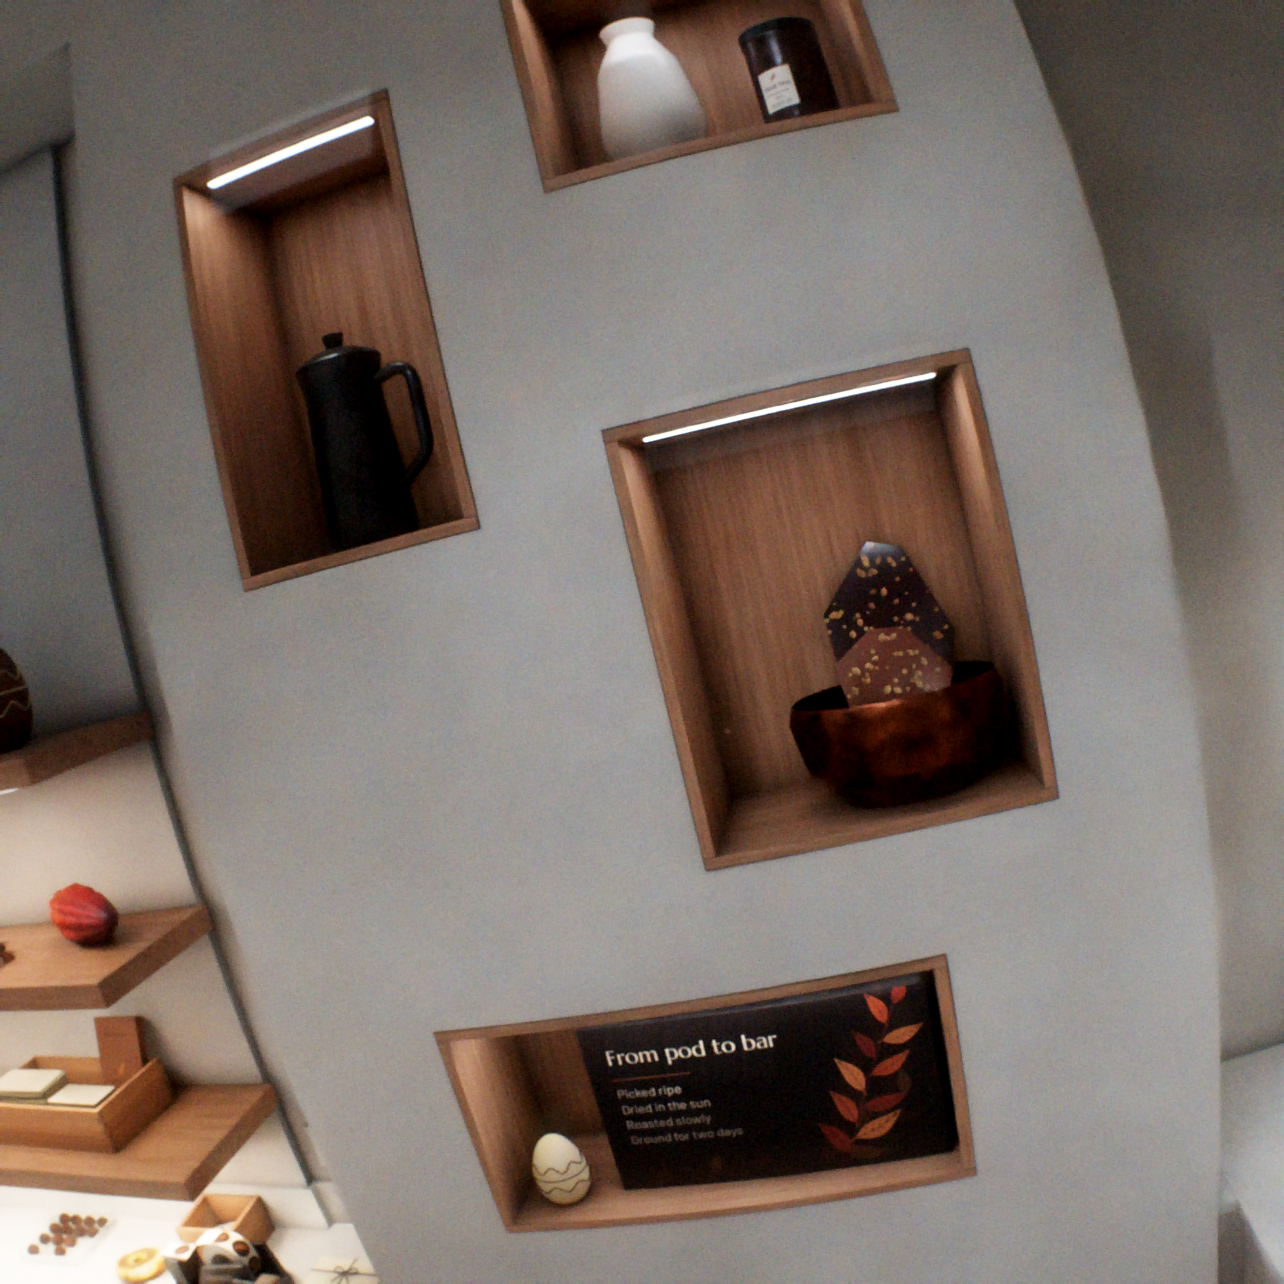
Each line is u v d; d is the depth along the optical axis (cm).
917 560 134.0
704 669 139.7
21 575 154.1
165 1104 153.9
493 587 118.3
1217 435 137.8
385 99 112.2
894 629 128.8
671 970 121.4
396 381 140.2
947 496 132.4
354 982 127.7
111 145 117.8
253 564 123.2
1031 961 115.5
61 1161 136.3
